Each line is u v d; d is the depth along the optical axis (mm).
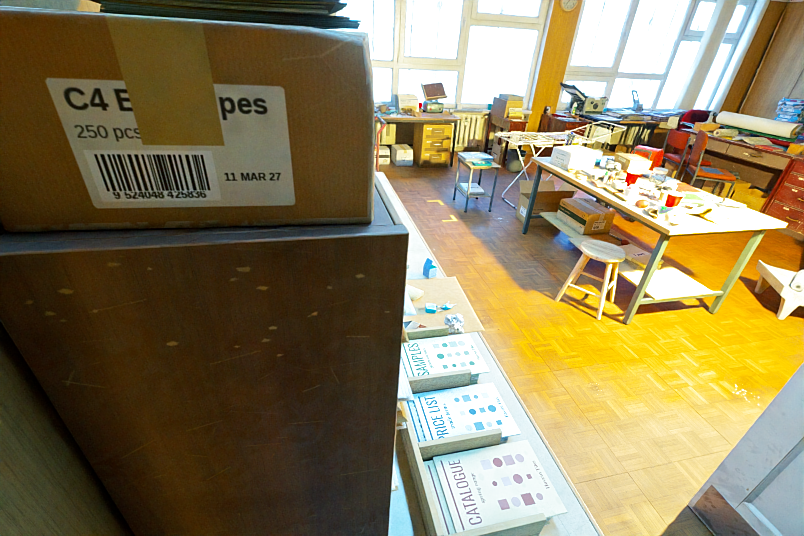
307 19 282
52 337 269
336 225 293
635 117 6148
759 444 1319
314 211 283
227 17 262
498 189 5051
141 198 257
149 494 377
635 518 1552
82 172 242
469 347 1028
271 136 251
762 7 6289
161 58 219
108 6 235
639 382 2200
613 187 2824
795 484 1238
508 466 749
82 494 340
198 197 263
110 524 379
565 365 2287
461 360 983
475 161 4135
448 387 925
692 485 1685
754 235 2508
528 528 639
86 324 270
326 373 346
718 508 1476
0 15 198
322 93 243
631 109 6584
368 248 289
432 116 5432
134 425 327
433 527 625
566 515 725
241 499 414
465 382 930
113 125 232
